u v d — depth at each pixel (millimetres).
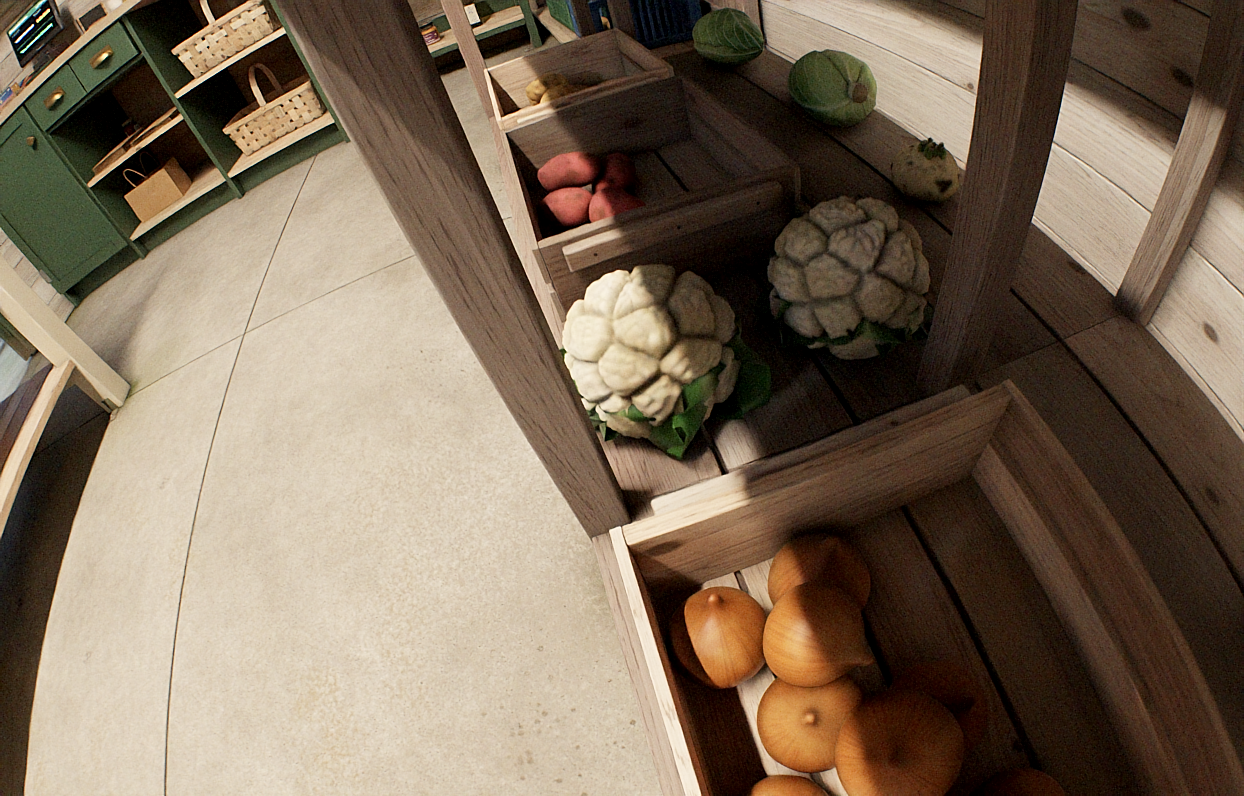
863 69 704
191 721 588
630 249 559
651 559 362
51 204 1494
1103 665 269
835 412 492
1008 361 473
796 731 289
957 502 401
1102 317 468
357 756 528
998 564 362
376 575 669
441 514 703
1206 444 352
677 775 345
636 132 822
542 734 510
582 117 784
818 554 346
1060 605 315
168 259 1698
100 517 903
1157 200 363
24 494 1076
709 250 602
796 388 518
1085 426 409
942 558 379
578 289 603
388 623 624
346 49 164
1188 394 385
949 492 408
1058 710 285
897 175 624
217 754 553
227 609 689
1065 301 493
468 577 639
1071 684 292
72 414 1231
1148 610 223
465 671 568
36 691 667
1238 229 305
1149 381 409
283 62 1898
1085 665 290
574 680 538
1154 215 374
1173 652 202
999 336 492
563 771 482
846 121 756
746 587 418
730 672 331
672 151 835
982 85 256
